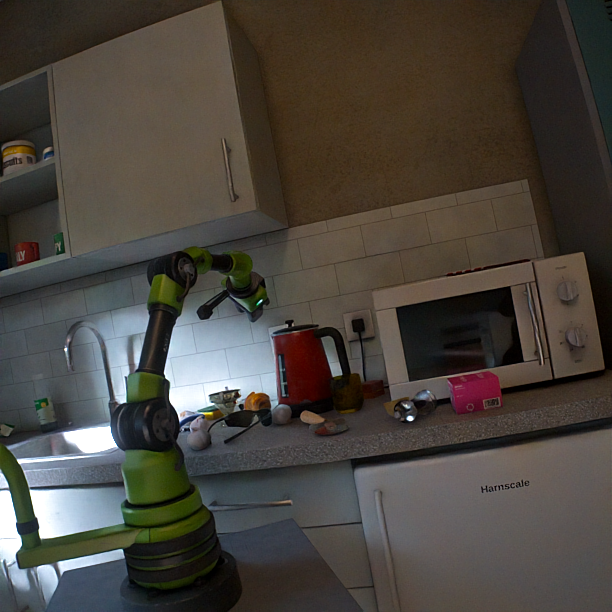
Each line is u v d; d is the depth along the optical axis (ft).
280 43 5.282
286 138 5.266
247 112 4.458
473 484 2.928
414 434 3.002
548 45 3.720
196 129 4.309
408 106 5.006
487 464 2.912
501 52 4.809
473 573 2.922
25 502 2.056
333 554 3.234
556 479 2.827
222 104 4.261
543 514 2.840
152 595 2.095
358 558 3.200
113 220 4.474
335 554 3.231
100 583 2.609
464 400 3.118
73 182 4.569
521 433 3.083
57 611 2.330
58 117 4.616
